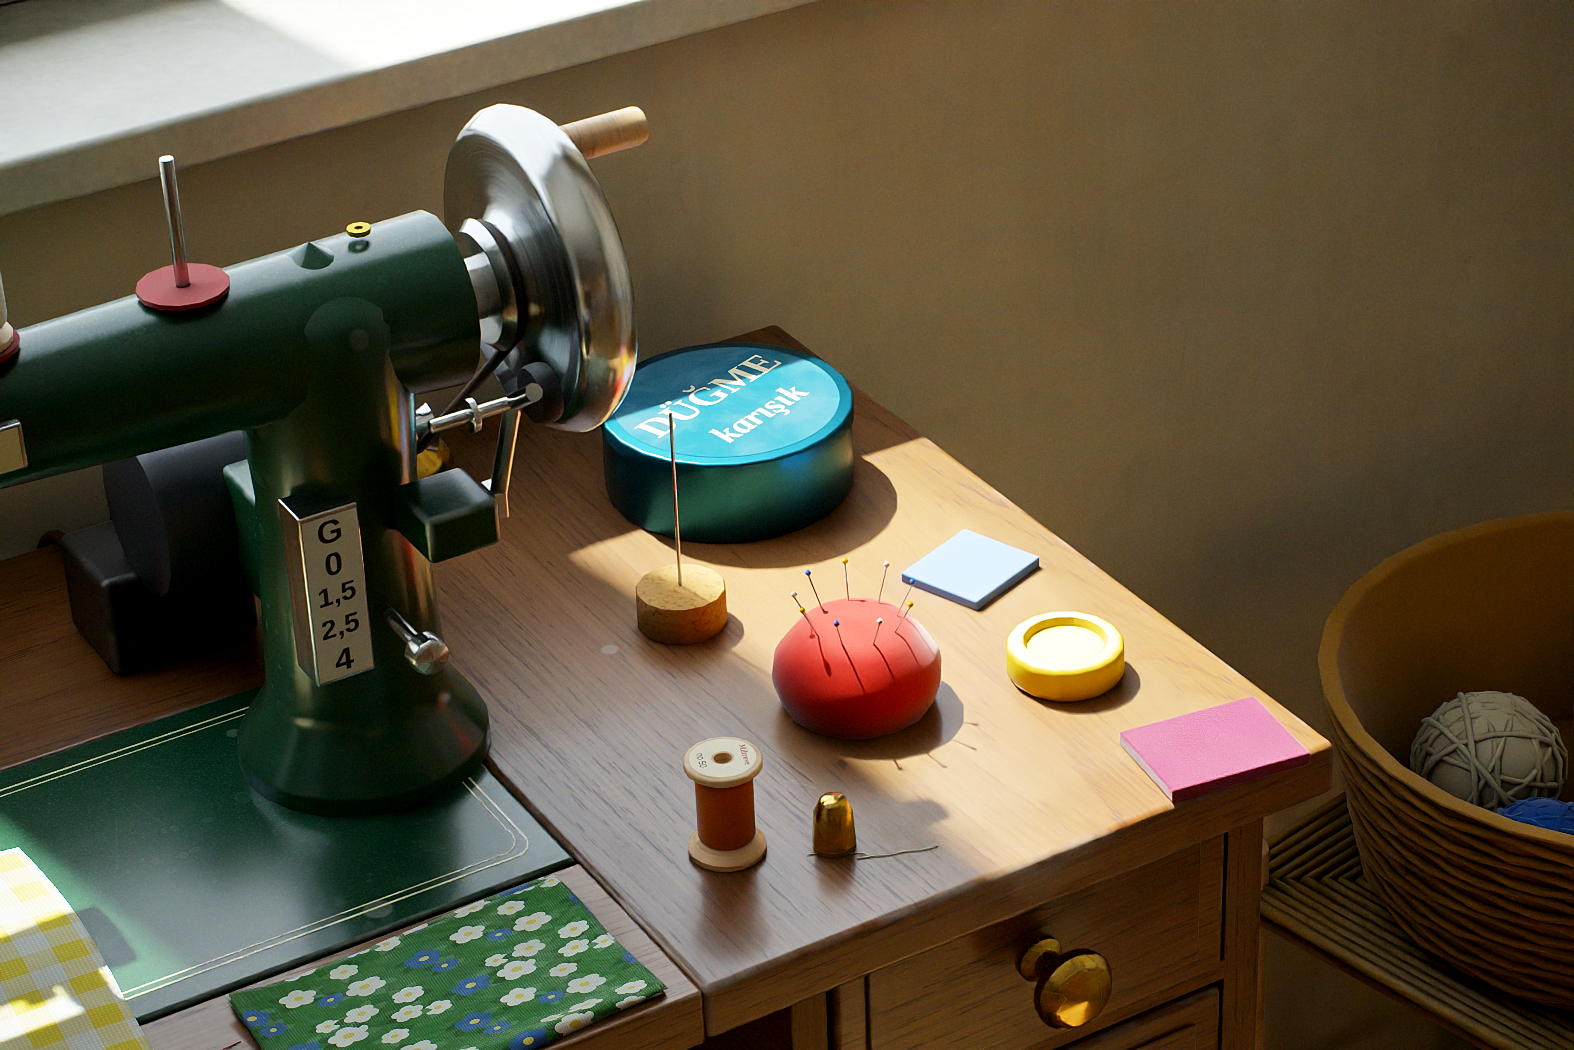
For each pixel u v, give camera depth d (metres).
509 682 1.513
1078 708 1.482
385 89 1.598
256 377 1.341
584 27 1.637
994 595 1.554
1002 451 1.931
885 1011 1.427
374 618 1.410
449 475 1.398
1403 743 1.972
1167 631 1.529
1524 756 1.900
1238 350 1.988
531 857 1.407
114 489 1.498
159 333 1.328
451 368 1.382
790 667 1.468
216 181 1.621
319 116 1.587
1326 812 1.983
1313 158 1.956
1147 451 1.985
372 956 1.356
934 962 1.429
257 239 1.644
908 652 1.464
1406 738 1.973
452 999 1.333
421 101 1.610
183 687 1.518
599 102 1.707
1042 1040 1.484
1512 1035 1.818
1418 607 1.968
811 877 1.391
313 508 1.375
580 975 1.342
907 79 1.793
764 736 1.472
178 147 1.558
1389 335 2.043
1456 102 1.992
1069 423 1.947
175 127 1.554
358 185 1.659
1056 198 1.875
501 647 1.536
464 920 1.373
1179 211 1.922
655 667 1.518
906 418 1.887
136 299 1.340
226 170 1.621
